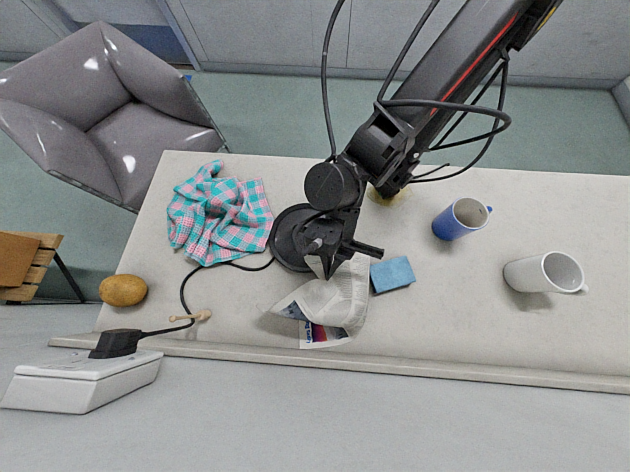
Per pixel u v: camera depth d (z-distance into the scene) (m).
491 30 0.217
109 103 1.142
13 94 0.946
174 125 1.153
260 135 1.729
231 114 1.804
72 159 0.872
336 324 0.373
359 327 0.424
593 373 0.418
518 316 0.457
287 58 1.829
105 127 1.131
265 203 0.544
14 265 0.890
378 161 0.272
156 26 1.729
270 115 1.799
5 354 0.327
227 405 0.225
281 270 0.491
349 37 1.653
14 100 0.954
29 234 0.987
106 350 0.238
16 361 0.302
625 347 0.437
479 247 0.507
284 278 0.485
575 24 1.489
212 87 1.909
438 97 0.243
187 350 0.375
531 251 0.504
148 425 0.183
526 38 0.262
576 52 1.644
